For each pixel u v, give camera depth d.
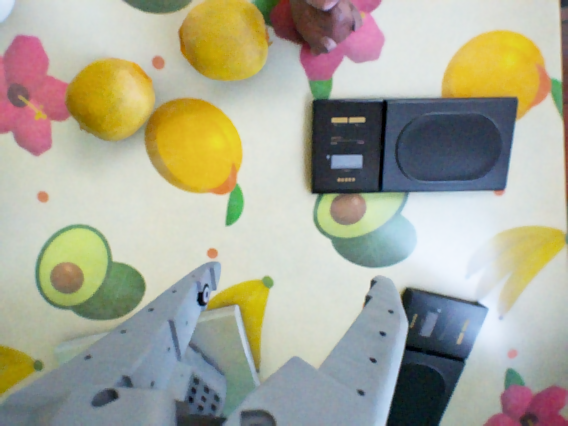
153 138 0.218
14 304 0.243
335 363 0.067
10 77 0.209
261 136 0.218
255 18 0.171
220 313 0.235
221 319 0.233
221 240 0.233
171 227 0.231
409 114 0.206
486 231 0.233
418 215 0.230
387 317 0.082
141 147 0.219
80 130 0.216
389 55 0.208
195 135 0.218
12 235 0.232
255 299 0.244
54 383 0.062
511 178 0.225
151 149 0.219
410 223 0.232
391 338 0.075
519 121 0.217
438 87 0.212
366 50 0.207
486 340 0.252
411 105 0.205
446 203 0.229
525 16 0.203
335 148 0.212
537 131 0.218
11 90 0.211
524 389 0.262
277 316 0.247
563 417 0.268
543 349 0.254
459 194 0.227
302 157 0.221
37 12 0.201
